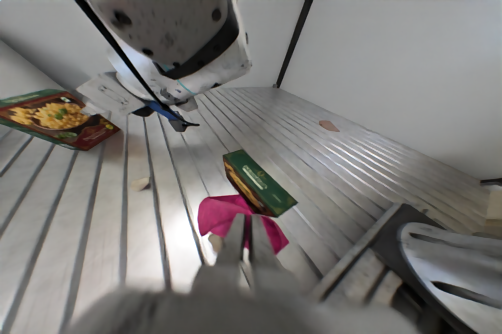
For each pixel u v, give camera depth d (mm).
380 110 488
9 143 259
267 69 727
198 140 344
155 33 84
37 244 157
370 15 404
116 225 180
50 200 193
